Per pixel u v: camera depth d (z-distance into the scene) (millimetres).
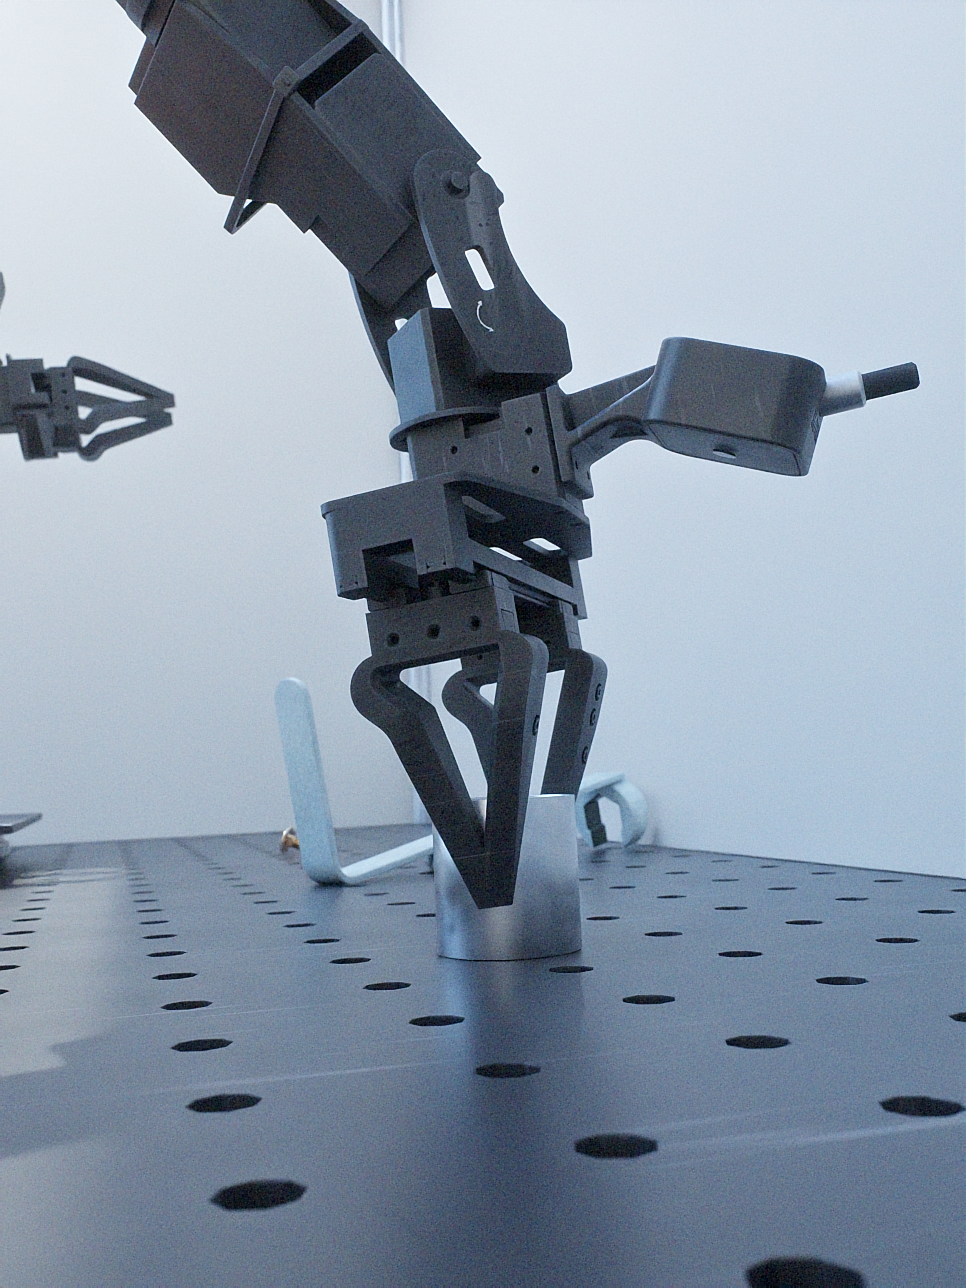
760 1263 139
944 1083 211
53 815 1304
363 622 1416
